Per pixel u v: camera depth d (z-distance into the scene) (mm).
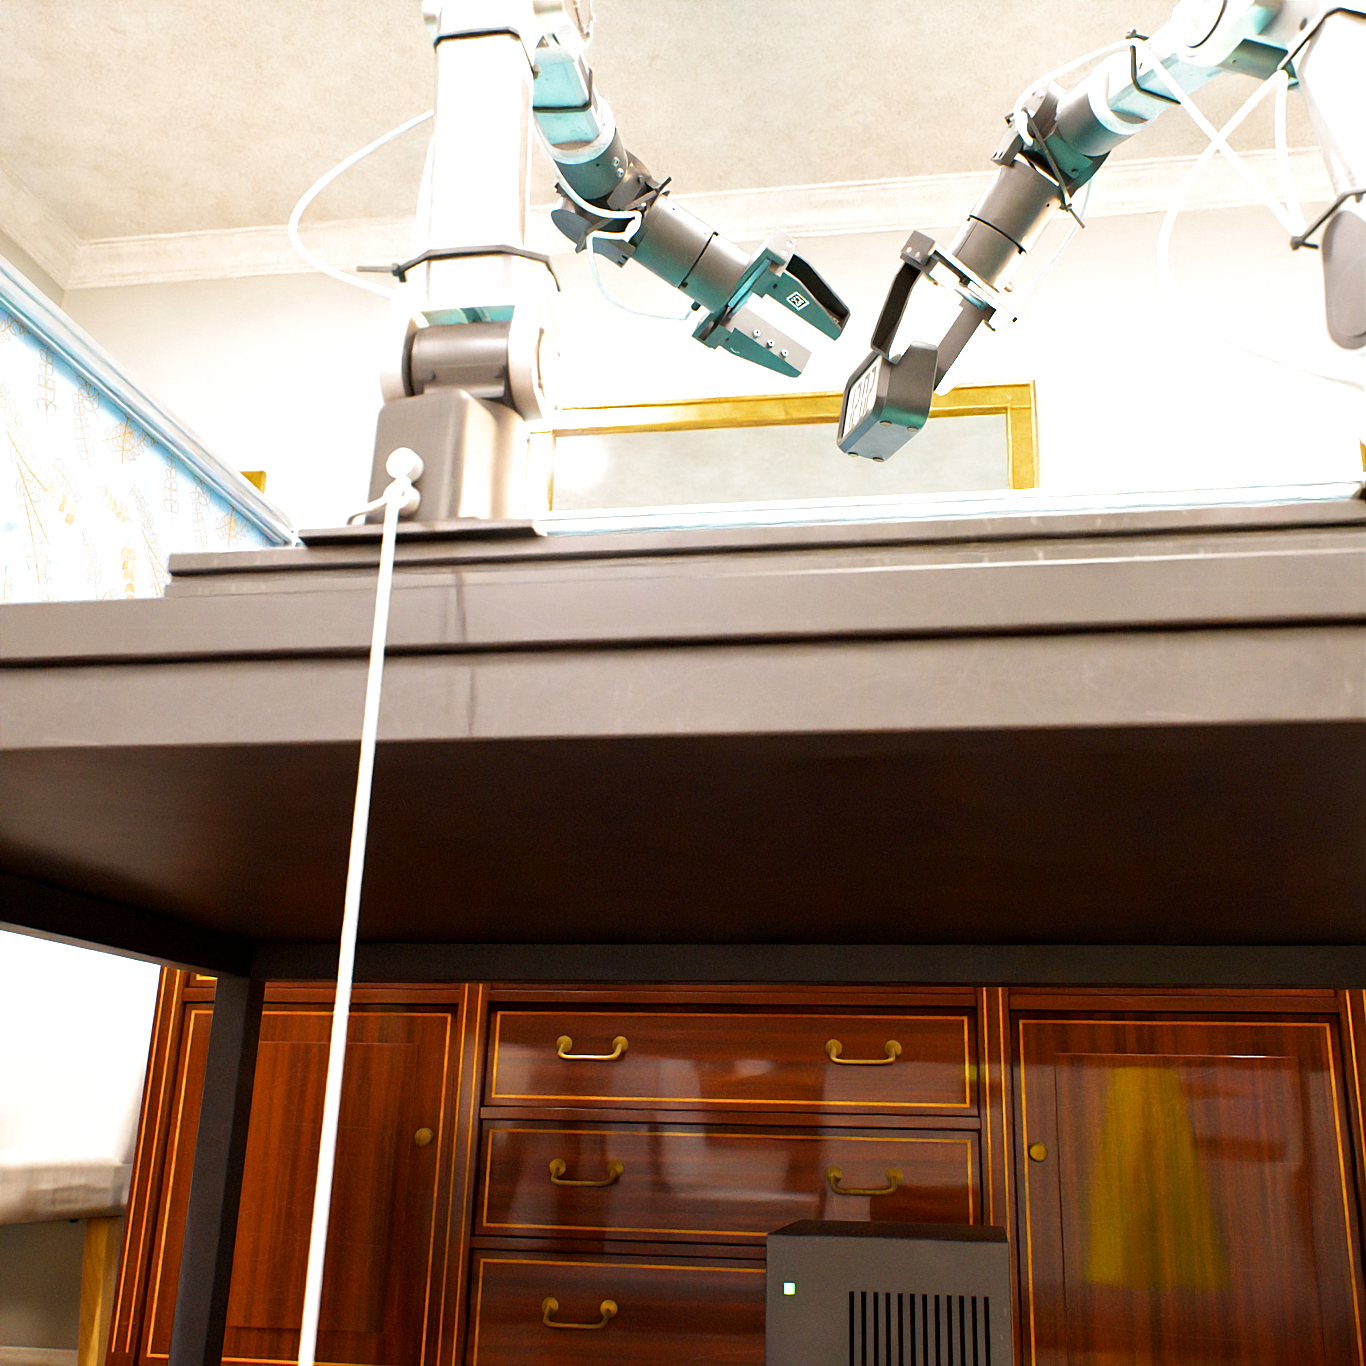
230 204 3190
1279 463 2804
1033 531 708
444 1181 2141
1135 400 2890
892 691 693
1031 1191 2015
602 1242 2073
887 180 3050
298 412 3184
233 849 1274
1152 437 2860
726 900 1482
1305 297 2902
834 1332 1210
